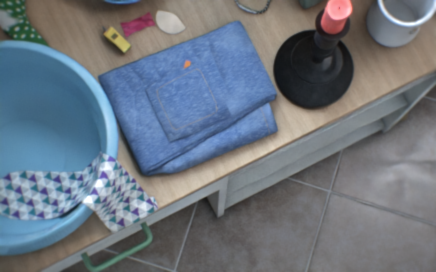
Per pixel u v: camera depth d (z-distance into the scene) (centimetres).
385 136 234.8
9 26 147.0
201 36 145.4
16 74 140.8
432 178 232.7
